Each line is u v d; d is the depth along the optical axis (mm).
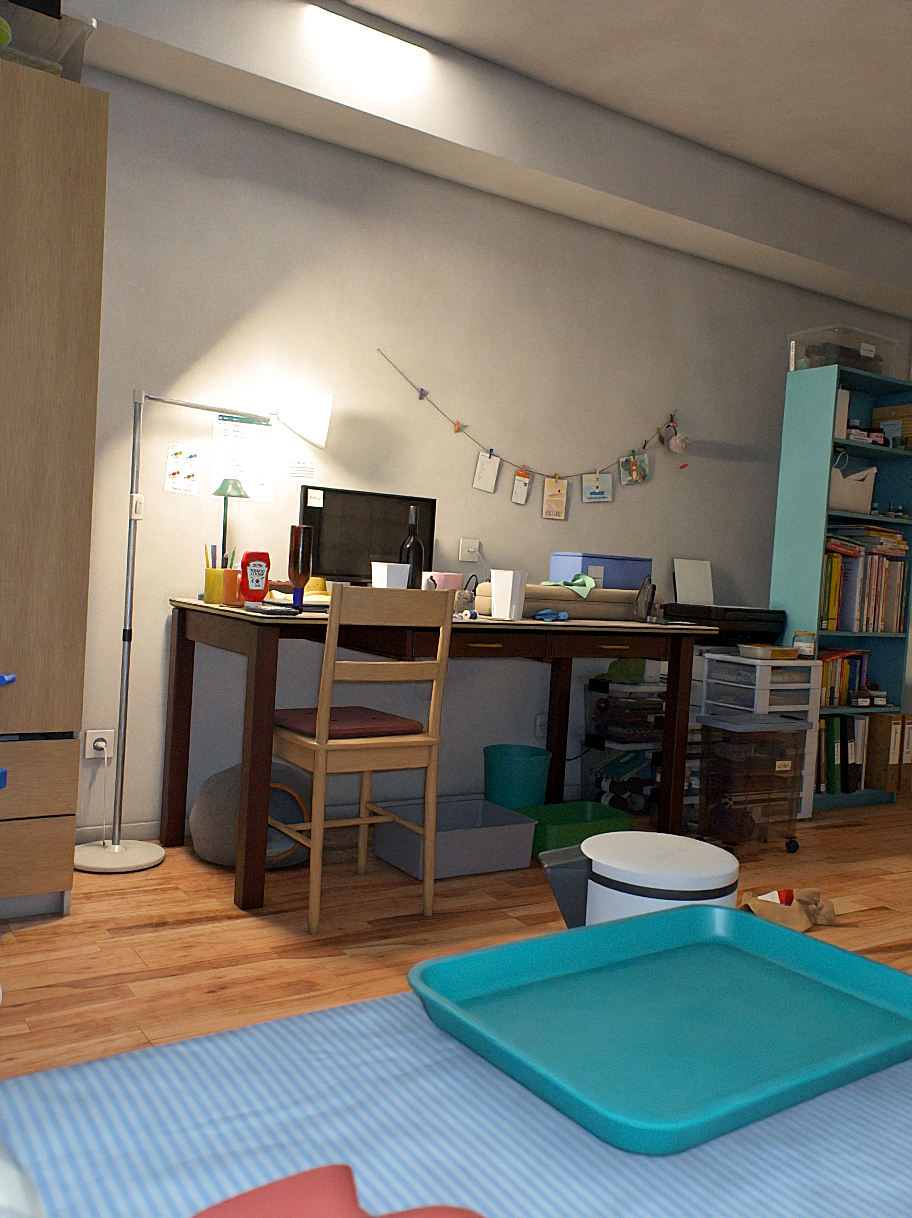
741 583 4513
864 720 4258
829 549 4057
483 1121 739
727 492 4428
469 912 2652
